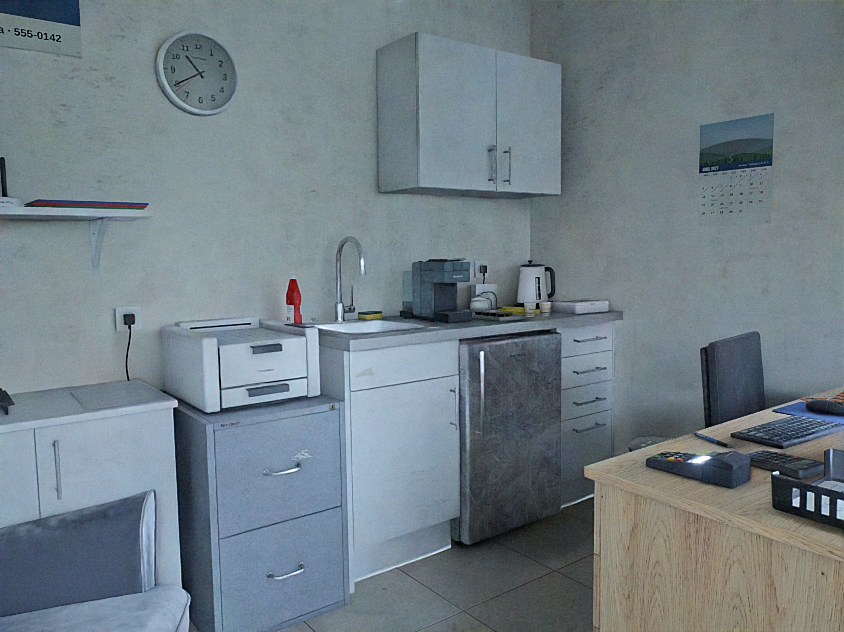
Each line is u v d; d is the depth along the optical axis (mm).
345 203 2896
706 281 2803
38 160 2193
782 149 2524
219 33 2522
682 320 2903
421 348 2487
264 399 2165
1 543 1495
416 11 3054
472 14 3253
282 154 2706
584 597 2318
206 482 1981
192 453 2070
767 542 1163
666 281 2953
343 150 2873
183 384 2211
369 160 2955
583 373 2993
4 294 2160
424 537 2639
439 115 2780
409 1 3028
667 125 2899
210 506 1976
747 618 1202
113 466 1968
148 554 1598
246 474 2038
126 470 1991
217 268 2575
